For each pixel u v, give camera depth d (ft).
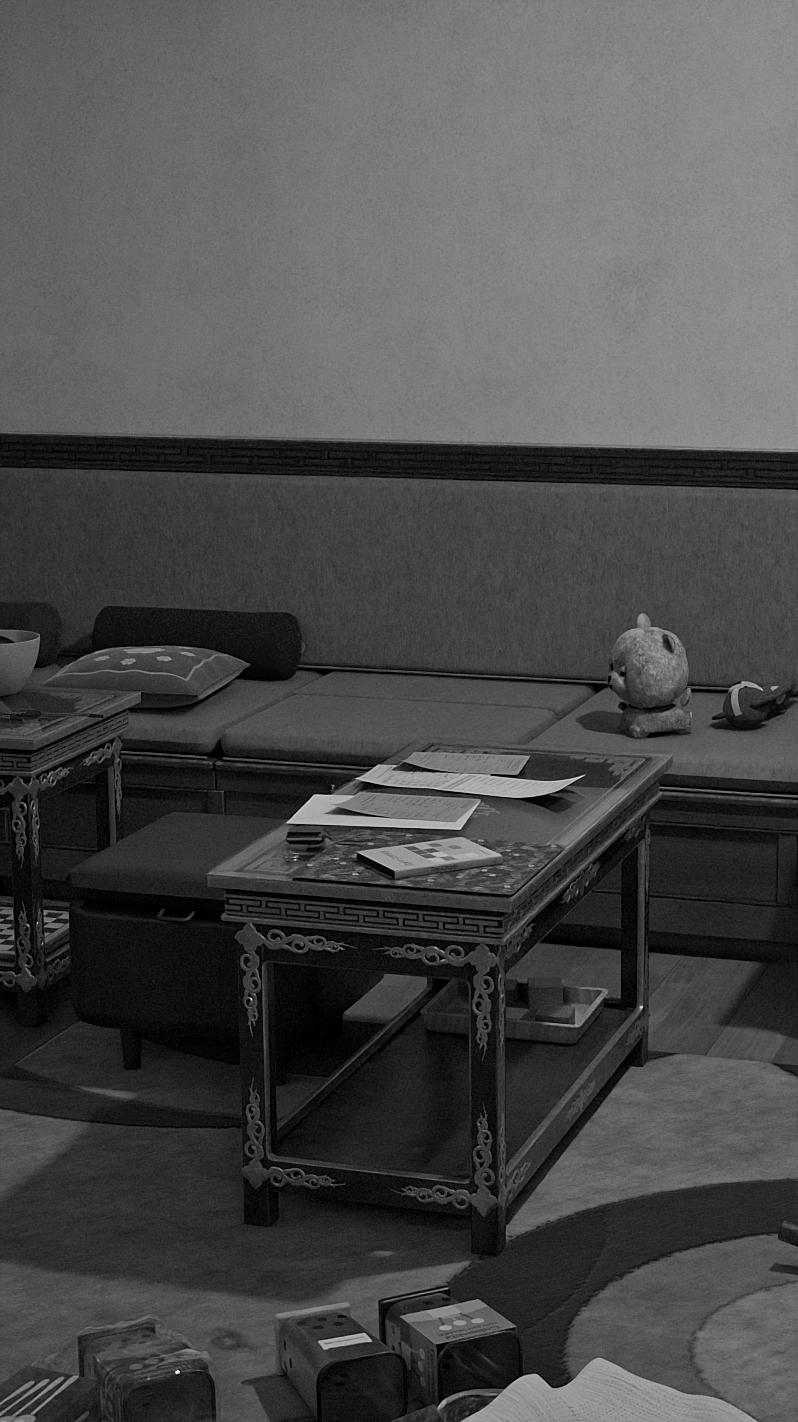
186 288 21.920
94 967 16.109
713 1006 17.693
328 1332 11.996
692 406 20.704
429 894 13.195
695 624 20.657
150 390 22.209
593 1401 11.818
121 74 21.739
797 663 20.450
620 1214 14.121
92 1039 17.084
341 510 21.453
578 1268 13.432
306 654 21.812
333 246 21.424
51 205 22.177
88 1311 12.991
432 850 13.720
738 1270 13.385
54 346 22.423
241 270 21.728
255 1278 13.357
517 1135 14.289
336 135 21.232
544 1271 13.401
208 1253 13.673
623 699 19.207
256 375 21.866
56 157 22.076
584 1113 15.639
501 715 19.965
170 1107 15.821
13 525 22.472
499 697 20.648
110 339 22.239
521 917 13.488
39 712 17.568
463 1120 14.525
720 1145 15.101
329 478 21.494
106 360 22.289
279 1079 16.157
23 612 21.967
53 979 17.589
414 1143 14.189
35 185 22.189
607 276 20.725
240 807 19.735
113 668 20.257
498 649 21.243
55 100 21.978
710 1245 13.700
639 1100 15.847
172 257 21.907
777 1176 14.627
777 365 20.420
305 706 20.389
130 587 22.219
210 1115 15.678
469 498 21.077
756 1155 14.942
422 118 20.969
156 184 21.827
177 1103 15.888
